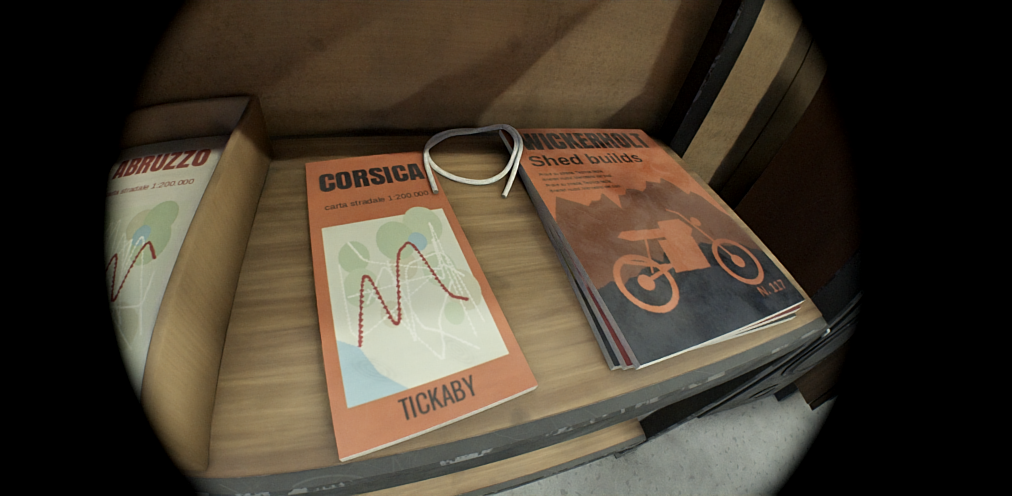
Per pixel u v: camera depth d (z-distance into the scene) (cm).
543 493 56.9
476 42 34.7
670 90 45.6
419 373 19.1
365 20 30.3
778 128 57.8
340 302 21.3
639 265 26.4
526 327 23.0
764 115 54.2
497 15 33.2
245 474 14.4
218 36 27.1
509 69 37.8
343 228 25.6
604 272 25.3
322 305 20.9
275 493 14.3
